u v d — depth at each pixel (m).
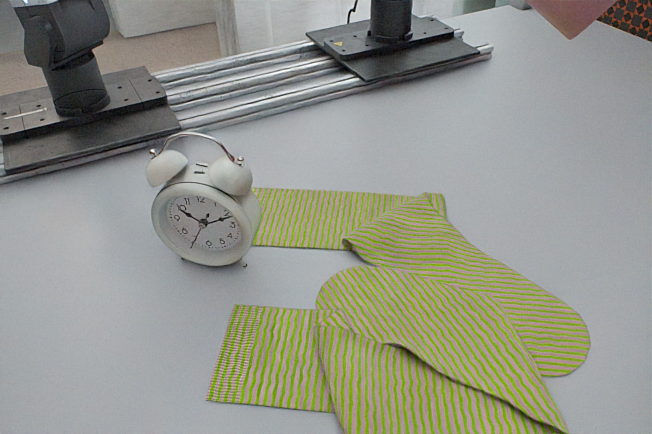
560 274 0.492
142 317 0.463
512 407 0.389
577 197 0.577
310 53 0.864
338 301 0.470
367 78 0.745
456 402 0.393
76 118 0.659
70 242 0.539
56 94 0.648
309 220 0.554
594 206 0.565
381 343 0.424
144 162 0.645
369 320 0.453
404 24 0.800
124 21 3.026
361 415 0.375
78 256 0.523
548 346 0.429
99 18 0.612
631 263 0.500
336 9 1.987
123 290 0.488
